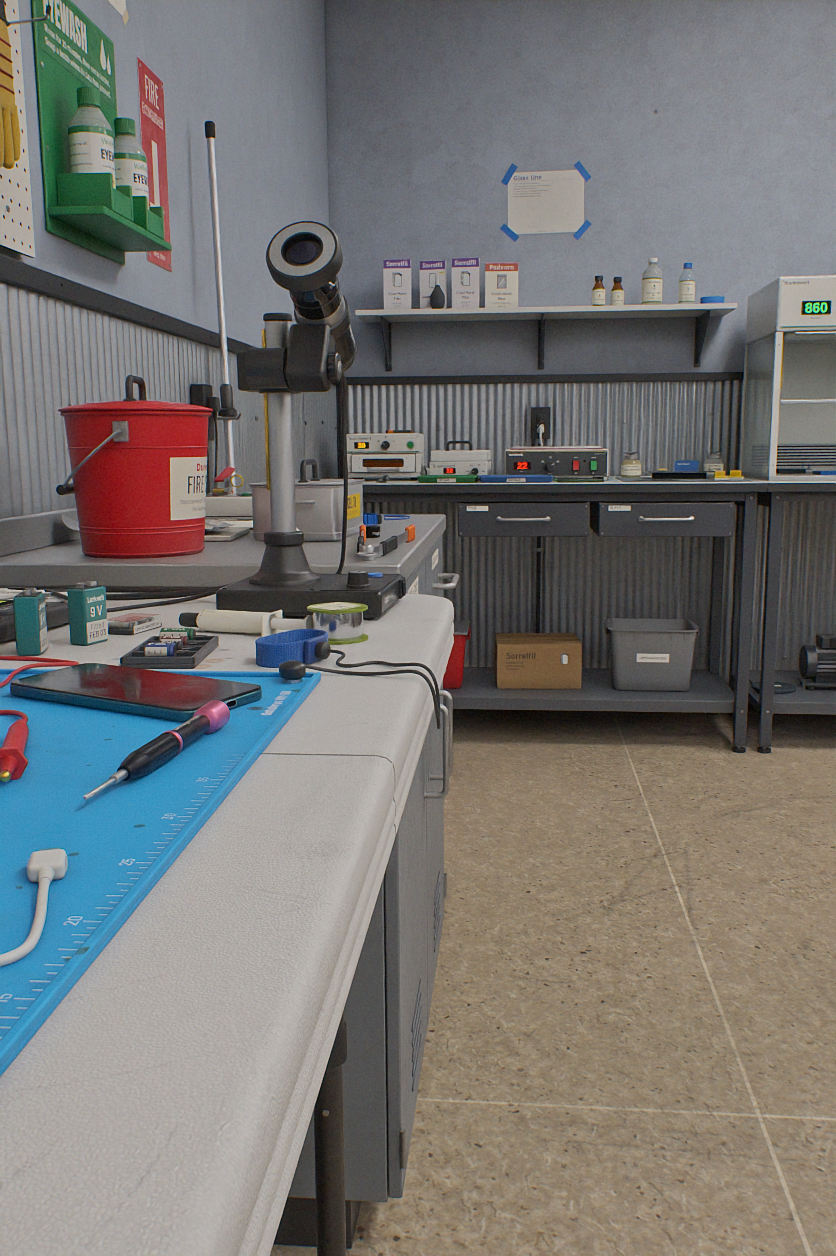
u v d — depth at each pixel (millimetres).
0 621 851
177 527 1337
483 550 4283
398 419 4221
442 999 2071
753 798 3213
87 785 496
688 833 2932
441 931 2144
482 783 3369
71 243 1747
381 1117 1377
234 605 972
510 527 3601
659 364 4123
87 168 1679
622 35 3942
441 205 4094
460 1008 2038
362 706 651
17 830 439
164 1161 241
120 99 1959
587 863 2729
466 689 3882
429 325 4172
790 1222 1480
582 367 4150
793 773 3450
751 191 3993
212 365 2479
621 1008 2034
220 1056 282
